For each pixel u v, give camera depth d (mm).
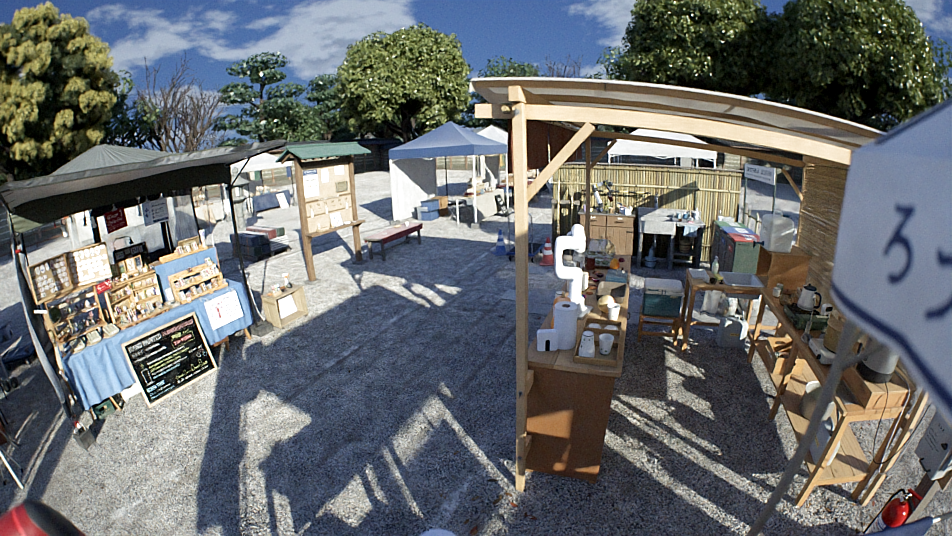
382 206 13813
